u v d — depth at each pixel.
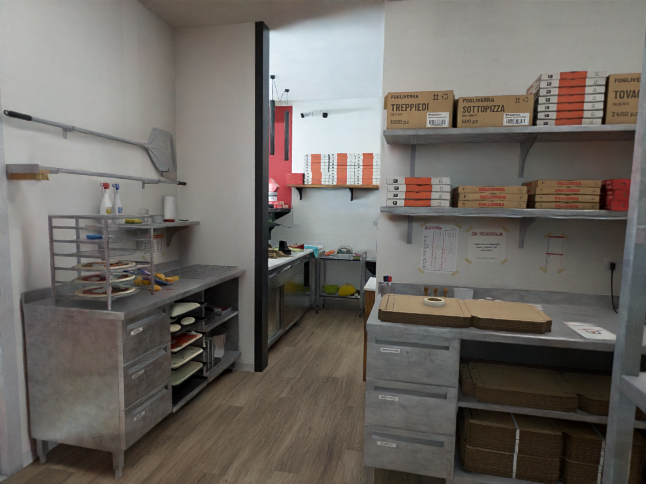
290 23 3.254
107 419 2.094
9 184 2.068
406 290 2.512
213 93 3.371
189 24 3.307
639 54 2.158
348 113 5.484
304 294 4.951
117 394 2.065
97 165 2.635
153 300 2.272
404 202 2.172
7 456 2.112
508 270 2.406
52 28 2.272
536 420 1.974
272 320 3.916
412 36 2.399
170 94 3.378
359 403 2.993
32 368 2.171
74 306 2.109
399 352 1.909
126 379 2.073
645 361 2.054
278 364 3.699
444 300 2.054
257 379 3.372
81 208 2.522
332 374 3.501
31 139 2.176
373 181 5.160
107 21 2.667
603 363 2.307
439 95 2.130
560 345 1.733
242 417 2.764
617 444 0.717
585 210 1.983
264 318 3.525
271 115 4.584
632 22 2.151
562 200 2.013
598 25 2.186
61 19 2.326
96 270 2.062
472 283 2.459
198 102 3.408
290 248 4.817
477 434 1.939
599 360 2.310
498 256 2.409
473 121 2.092
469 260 2.447
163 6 3.013
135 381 2.142
